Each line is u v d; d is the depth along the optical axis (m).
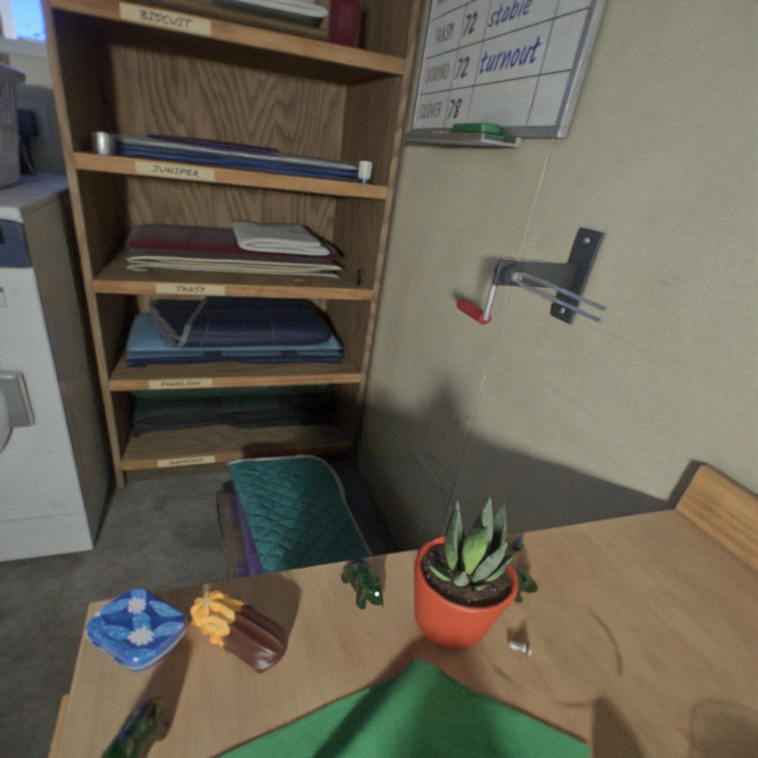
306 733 0.301
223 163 1.285
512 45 0.821
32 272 0.933
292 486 1.314
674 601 0.437
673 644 0.395
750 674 0.378
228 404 1.736
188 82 1.508
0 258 0.899
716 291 0.529
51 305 1.036
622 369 0.651
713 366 0.535
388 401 1.479
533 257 0.814
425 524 1.263
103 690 0.311
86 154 1.092
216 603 0.350
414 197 1.243
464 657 0.362
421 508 1.283
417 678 0.330
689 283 0.557
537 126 0.770
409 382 1.323
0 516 1.177
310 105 1.641
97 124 1.377
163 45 1.329
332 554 1.118
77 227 1.159
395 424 1.432
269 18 1.201
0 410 1.006
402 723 0.303
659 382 0.599
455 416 1.088
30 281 0.939
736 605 0.441
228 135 1.613
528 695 0.341
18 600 1.172
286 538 1.134
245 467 1.366
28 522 1.211
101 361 1.340
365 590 0.384
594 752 0.312
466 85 0.963
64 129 1.057
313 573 0.417
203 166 1.175
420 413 1.264
